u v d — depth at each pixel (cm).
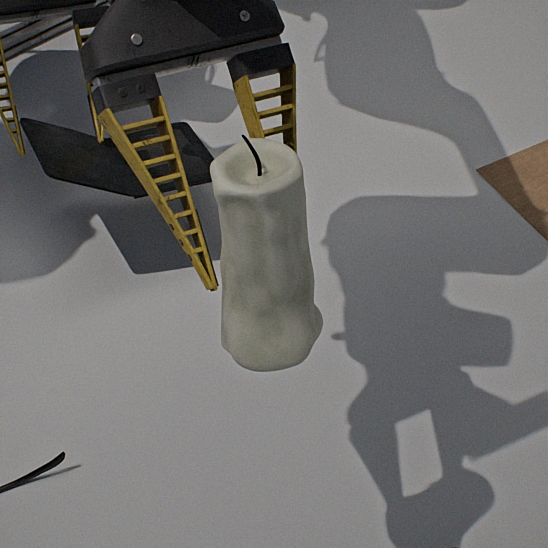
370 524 84.9
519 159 111.7
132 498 85.9
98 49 56.5
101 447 88.8
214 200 107.0
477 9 128.1
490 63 121.7
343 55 122.0
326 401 92.2
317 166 110.5
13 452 88.3
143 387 92.7
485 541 84.2
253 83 118.5
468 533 84.6
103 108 57.0
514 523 85.3
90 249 102.5
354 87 118.5
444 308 99.0
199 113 115.2
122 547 83.2
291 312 57.9
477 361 95.3
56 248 102.5
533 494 87.0
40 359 94.3
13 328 96.3
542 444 90.0
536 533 84.8
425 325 97.7
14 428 89.7
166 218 58.6
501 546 84.0
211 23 58.5
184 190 58.4
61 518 84.6
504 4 128.8
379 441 89.8
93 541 83.4
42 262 101.4
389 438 90.0
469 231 105.2
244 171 55.1
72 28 123.9
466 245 104.0
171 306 98.4
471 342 96.6
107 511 85.1
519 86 119.3
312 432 90.2
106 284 99.8
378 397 92.6
